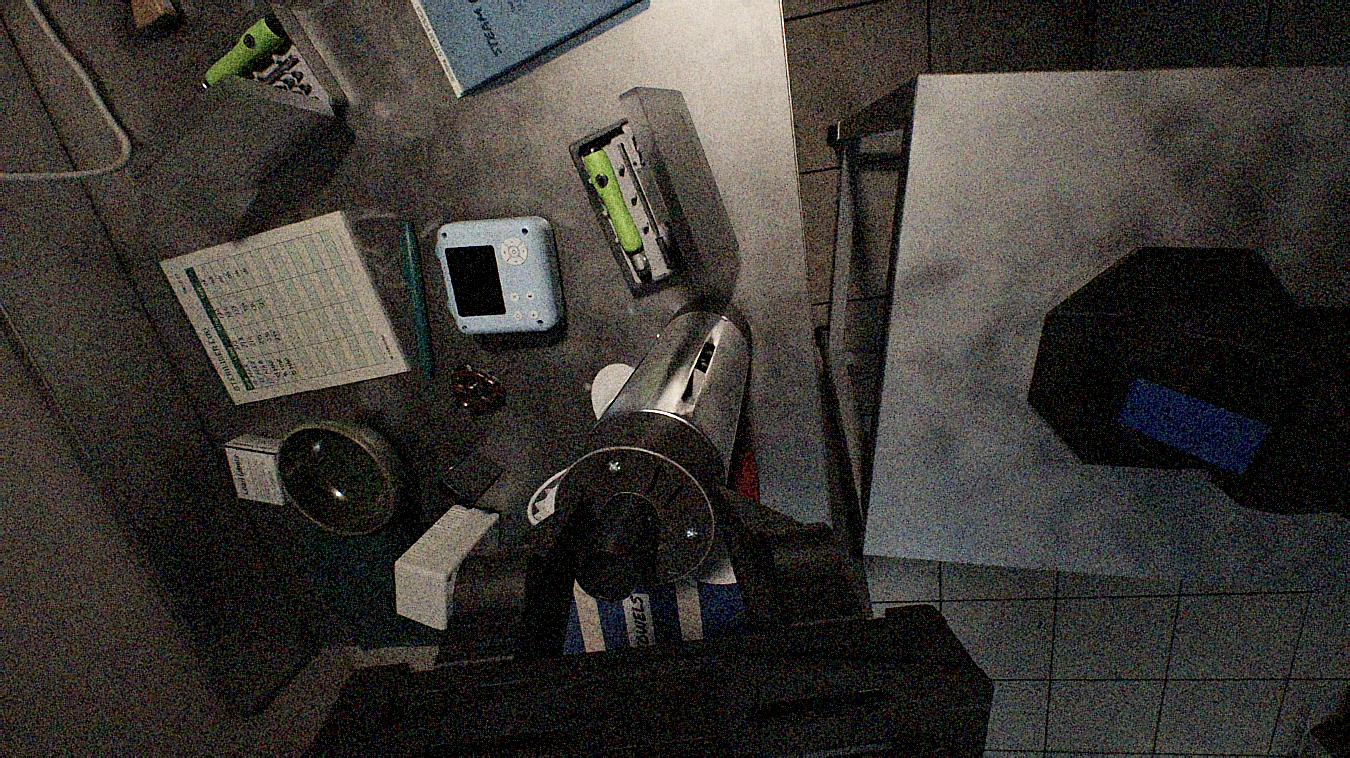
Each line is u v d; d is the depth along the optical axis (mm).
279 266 507
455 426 545
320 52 438
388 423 556
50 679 468
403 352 524
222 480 607
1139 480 546
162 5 429
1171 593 1485
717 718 121
